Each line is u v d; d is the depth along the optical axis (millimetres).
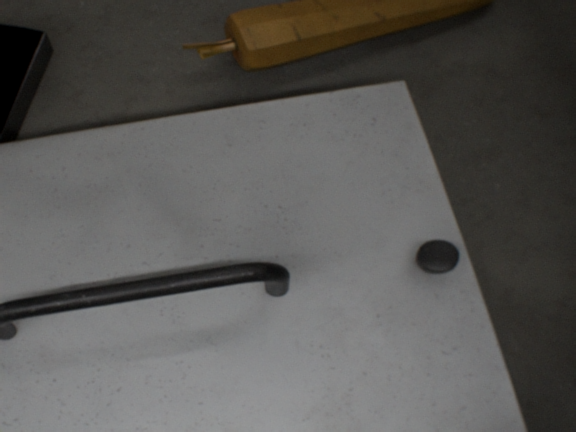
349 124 461
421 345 430
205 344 435
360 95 466
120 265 447
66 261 449
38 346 438
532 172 531
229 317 438
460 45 556
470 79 549
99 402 429
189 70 559
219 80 556
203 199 454
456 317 432
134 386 431
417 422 420
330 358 430
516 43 555
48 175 461
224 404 426
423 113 545
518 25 558
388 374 427
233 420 424
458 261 431
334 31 534
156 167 460
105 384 431
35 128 553
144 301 442
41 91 560
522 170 532
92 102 556
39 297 410
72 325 440
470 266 439
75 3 576
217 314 438
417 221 446
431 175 452
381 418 421
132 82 559
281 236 447
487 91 547
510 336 506
